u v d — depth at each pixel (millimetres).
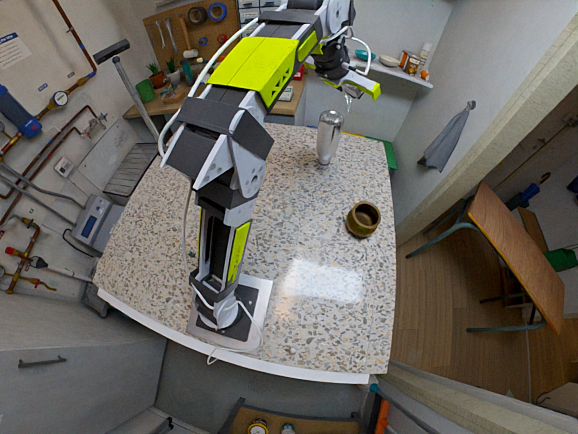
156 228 563
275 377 973
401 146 1201
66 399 259
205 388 902
